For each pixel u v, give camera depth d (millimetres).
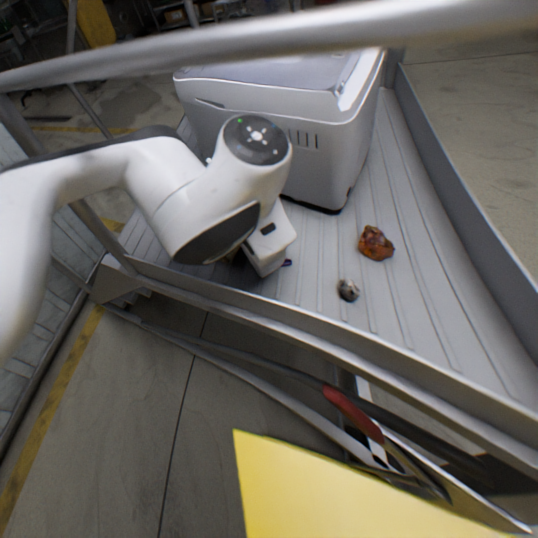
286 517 255
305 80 358
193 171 296
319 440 834
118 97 3510
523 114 1373
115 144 315
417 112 482
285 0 1887
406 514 241
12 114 321
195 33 144
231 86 445
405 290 346
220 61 141
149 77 3620
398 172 467
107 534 870
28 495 997
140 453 949
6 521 981
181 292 467
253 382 861
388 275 362
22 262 154
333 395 389
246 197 258
